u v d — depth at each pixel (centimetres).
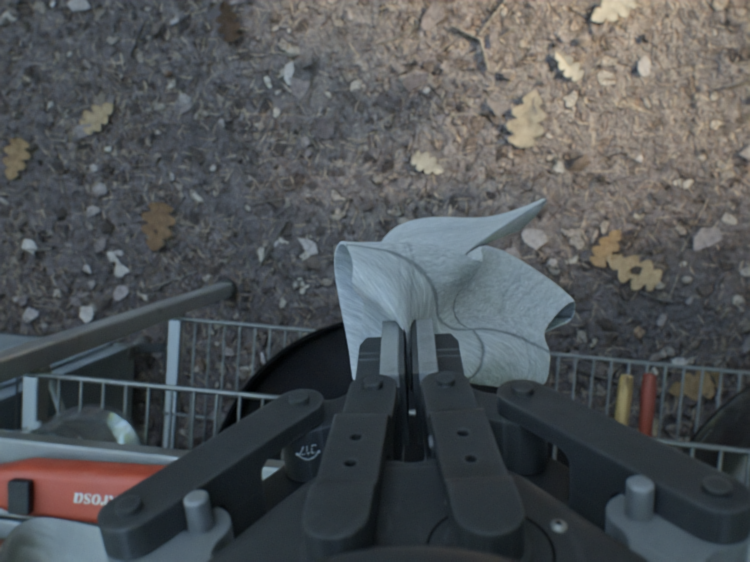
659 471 14.4
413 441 96.3
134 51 121.7
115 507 14.5
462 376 18.5
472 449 14.7
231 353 124.0
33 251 127.3
